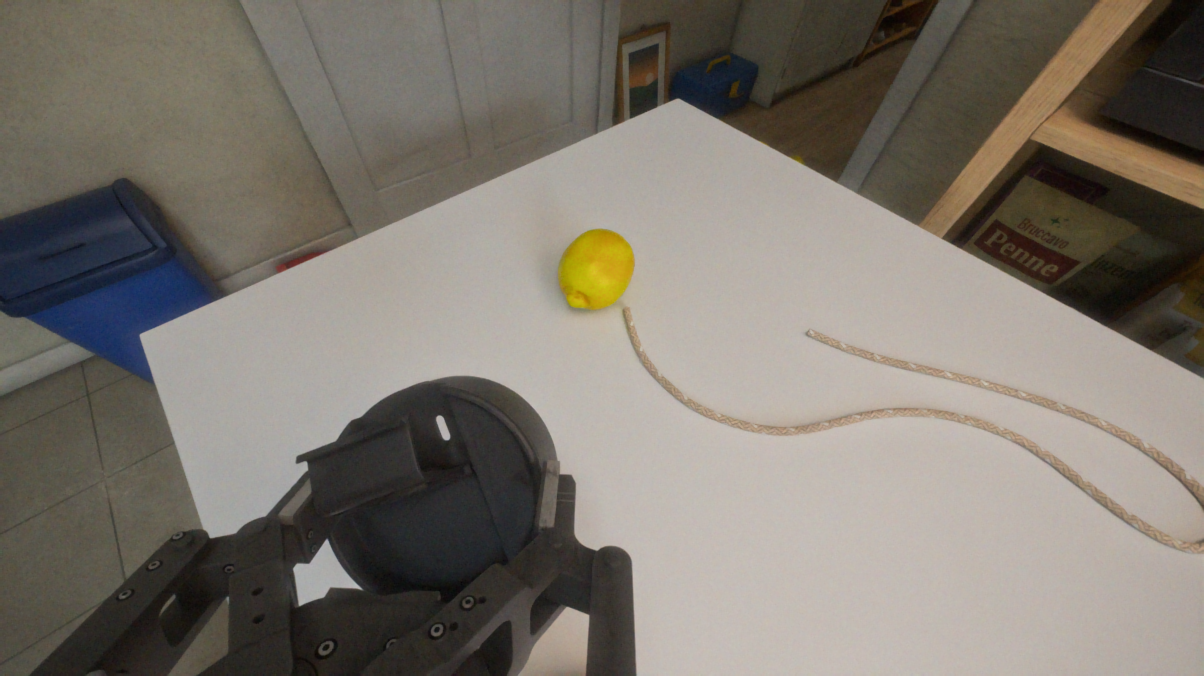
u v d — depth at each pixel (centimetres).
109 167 106.9
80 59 93.5
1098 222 70.0
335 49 110.1
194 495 35.2
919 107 92.1
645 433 39.3
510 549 19.1
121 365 113.8
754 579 32.8
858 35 234.2
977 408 41.8
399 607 12.0
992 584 33.0
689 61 213.5
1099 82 55.9
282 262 147.7
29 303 91.8
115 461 111.8
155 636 11.8
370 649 10.9
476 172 156.8
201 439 37.9
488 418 19.2
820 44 216.2
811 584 32.7
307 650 10.8
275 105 120.1
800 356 44.7
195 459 36.9
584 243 43.5
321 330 45.0
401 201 146.9
